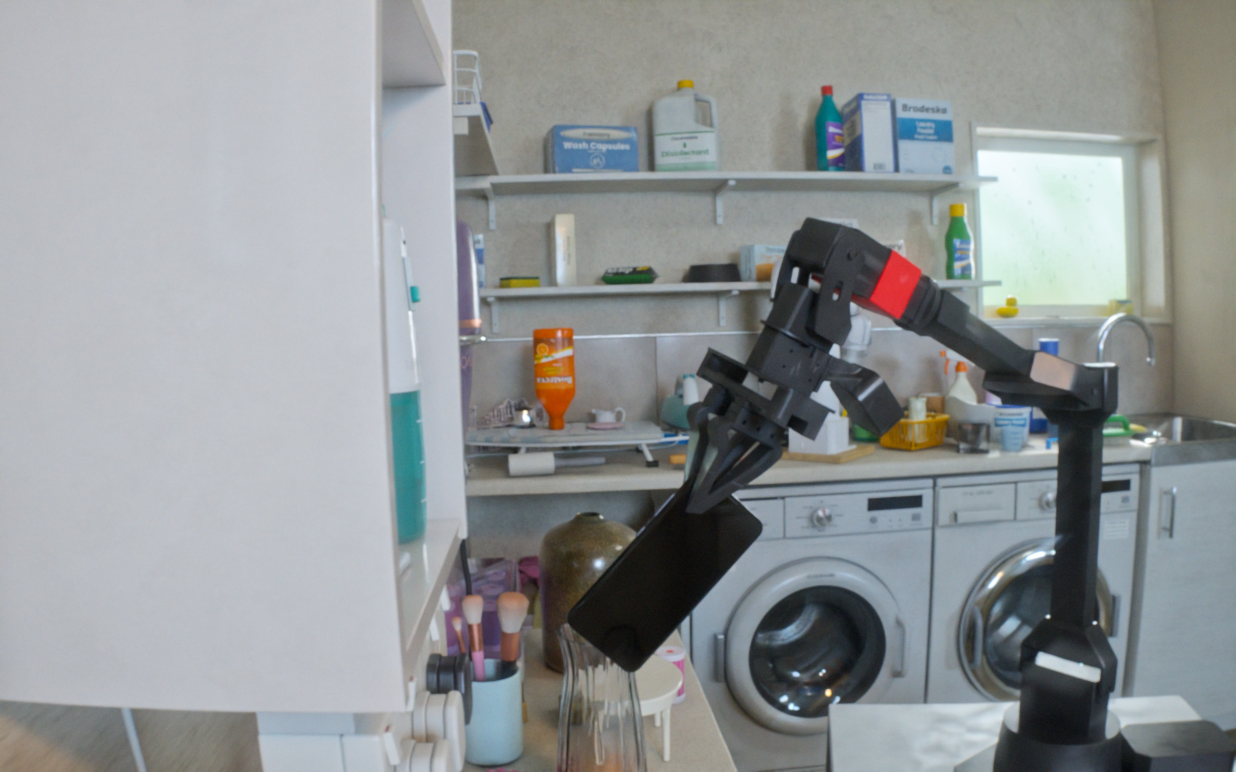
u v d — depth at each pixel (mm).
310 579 358
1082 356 2784
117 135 341
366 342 353
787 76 2675
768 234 2706
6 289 342
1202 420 2617
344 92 345
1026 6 2701
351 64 345
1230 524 2187
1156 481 2161
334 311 351
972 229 2742
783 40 2666
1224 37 2386
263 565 357
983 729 1015
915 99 2529
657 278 2697
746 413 629
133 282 346
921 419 2234
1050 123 2733
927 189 2662
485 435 2210
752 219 2700
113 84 339
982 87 2712
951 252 2552
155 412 350
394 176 655
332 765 397
